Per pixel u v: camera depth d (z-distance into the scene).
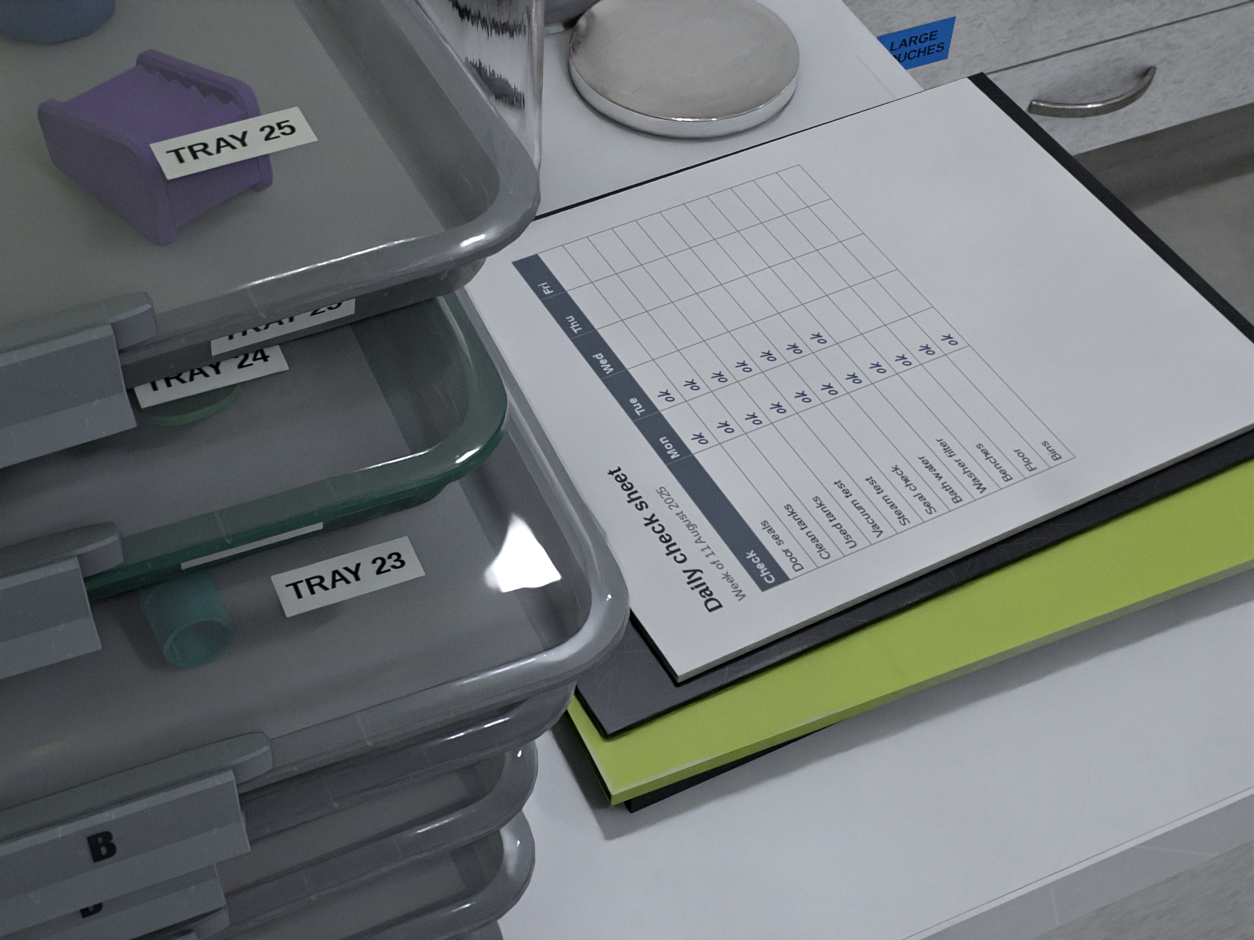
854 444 0.676
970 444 0.679
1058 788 0.612
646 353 0.702
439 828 0.477
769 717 0.607
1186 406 0.696
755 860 0.590
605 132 0.820
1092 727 0.628
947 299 0.728
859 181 0.772
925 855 0.593
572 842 0.591
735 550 0.642
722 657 0.613
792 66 0.840
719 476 0.664
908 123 0.798
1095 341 0.716
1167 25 1.952
